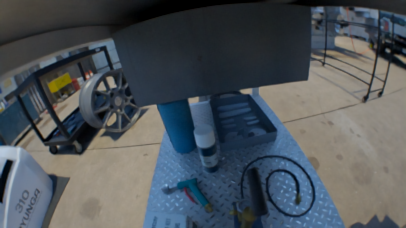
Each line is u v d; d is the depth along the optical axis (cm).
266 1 42.4
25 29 7.4
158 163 61.7
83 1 11.9
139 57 36.6
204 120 84.8
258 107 78.3
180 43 35.4
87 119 107.8
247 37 34.9
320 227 25.0
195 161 59.9
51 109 75.6
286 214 32.6
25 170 43.4
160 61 37.7
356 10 168.7
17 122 152.6
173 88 42.2
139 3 24.0
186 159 61.6
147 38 34.0
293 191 38.9
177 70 39.3
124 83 125.0
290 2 39.9
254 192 17.4
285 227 29.7
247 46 36.2
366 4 11.9
